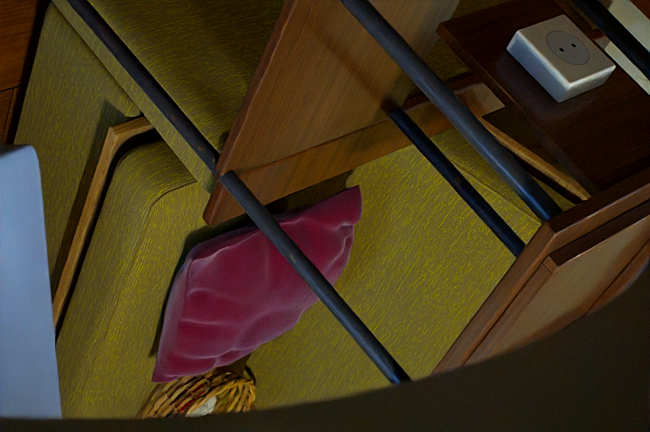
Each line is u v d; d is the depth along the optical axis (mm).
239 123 1457
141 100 1746
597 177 1209
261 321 2017
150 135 1857
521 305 1192
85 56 1864
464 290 2165
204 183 1698
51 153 2024
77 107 1921
